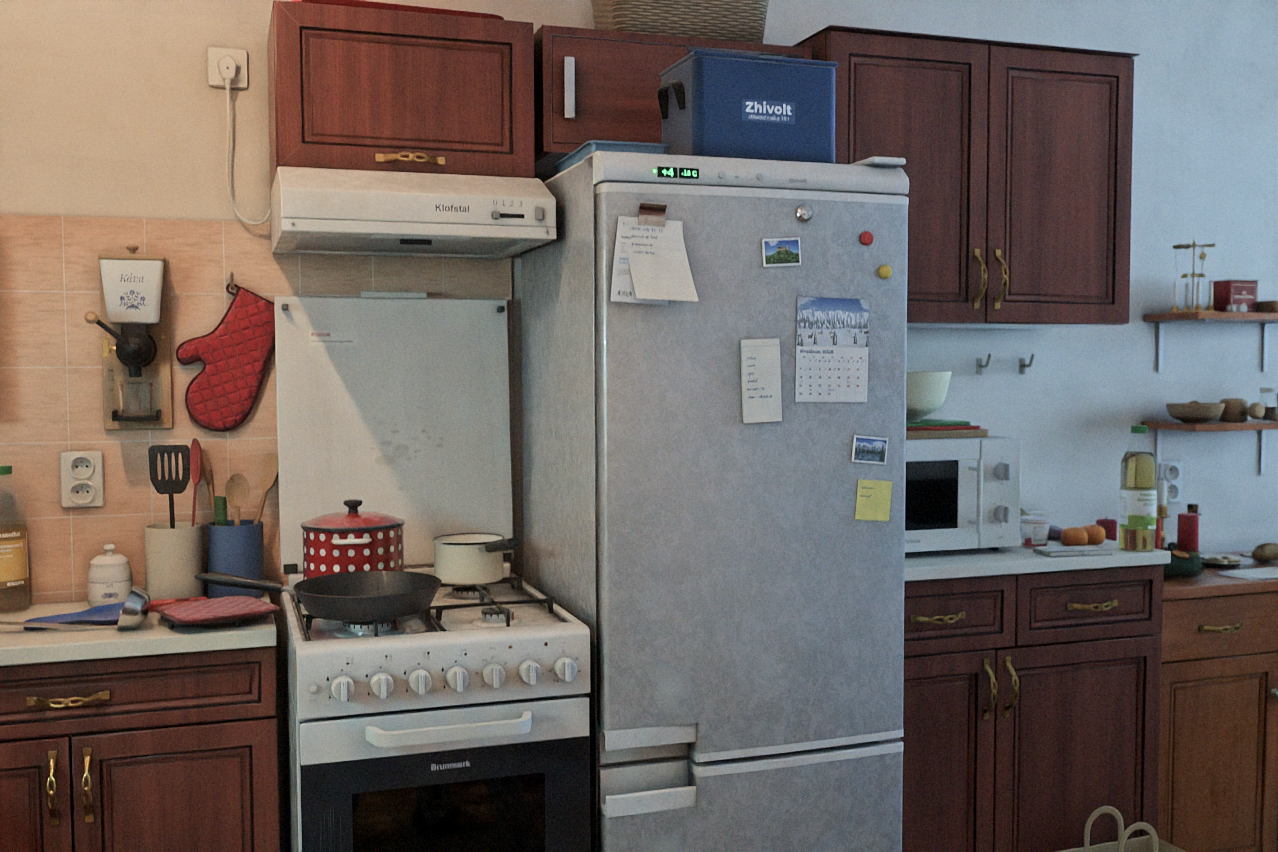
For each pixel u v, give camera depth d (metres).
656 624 2.161
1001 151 2.761
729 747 2.212
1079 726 2.764
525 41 2.426
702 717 2.194
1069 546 2.791
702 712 2.193
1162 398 3.357
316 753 2.009
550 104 2.469
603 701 2.154
